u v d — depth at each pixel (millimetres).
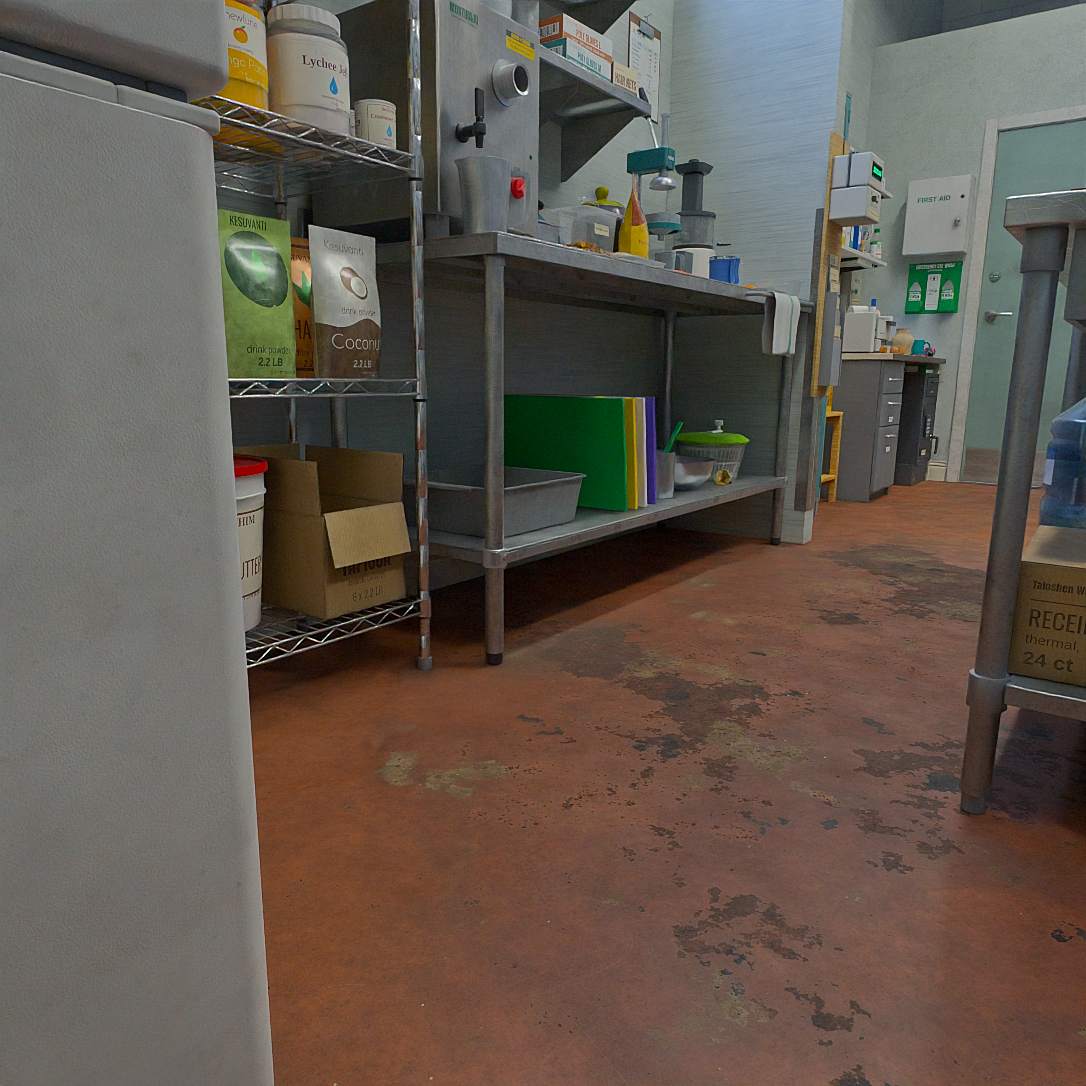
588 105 2552
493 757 1391
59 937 447
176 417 462
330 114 1444
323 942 936
